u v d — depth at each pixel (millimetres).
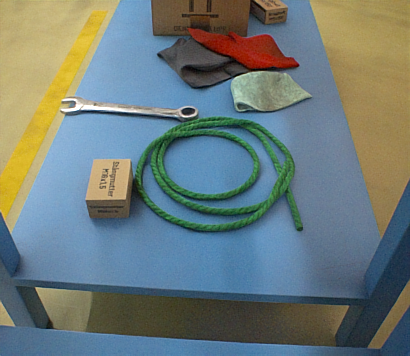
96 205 668
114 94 930
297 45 1095
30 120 1163
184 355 534
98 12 1646
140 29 1147
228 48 992
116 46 1080
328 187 741
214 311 777
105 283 605
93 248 646
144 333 745
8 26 1568
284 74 944
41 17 1619
